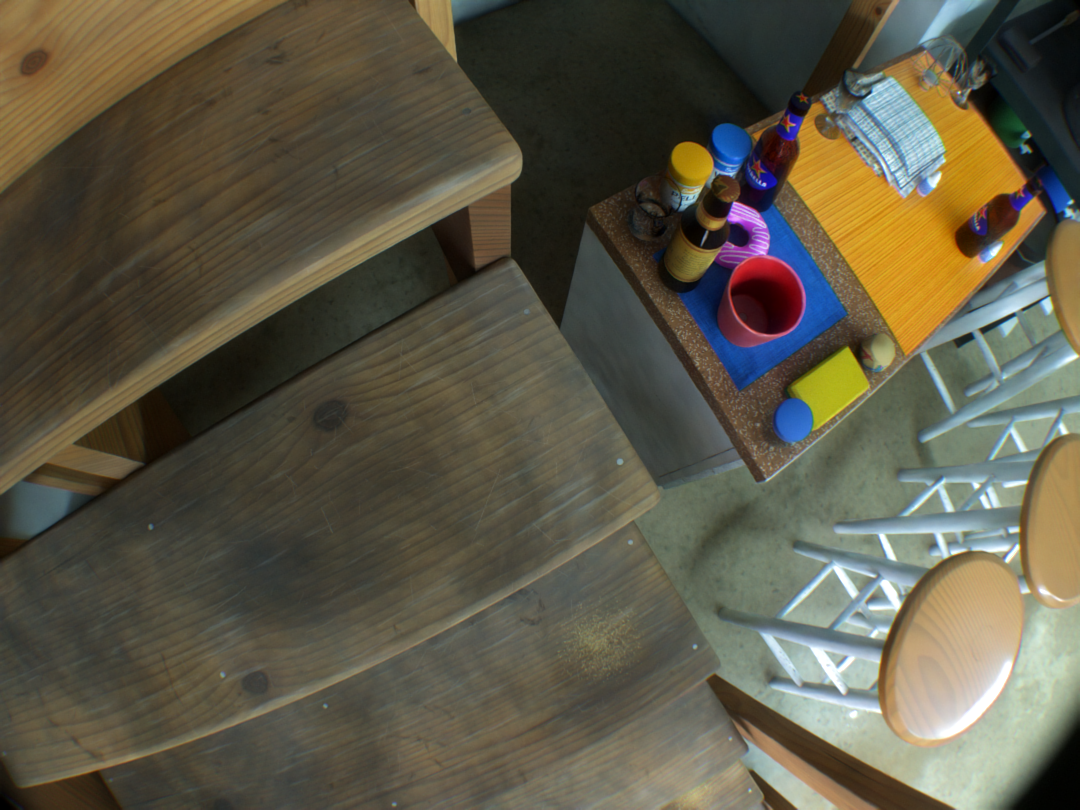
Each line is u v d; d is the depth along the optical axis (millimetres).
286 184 402
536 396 558
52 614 479
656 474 1259
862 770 472
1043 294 940
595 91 1825
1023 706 1204
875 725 1254
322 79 429
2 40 298
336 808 592
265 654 484
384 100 422
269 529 520
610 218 872
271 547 515
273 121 419
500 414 553
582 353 1323
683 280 796
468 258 603
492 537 521
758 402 794
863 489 1467
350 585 507
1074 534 712
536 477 537
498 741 629
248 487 531
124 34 380
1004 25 1041
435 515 527
